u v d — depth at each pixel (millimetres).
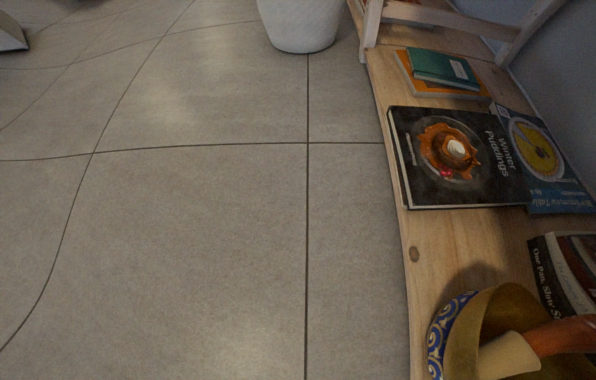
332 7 513
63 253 395
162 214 434
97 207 445
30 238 412
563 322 181
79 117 599
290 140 502
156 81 633
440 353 235
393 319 339
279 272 381
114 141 531
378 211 423
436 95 471
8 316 339
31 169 514
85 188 470
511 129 414
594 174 355
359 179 454
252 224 420
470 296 266
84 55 828
